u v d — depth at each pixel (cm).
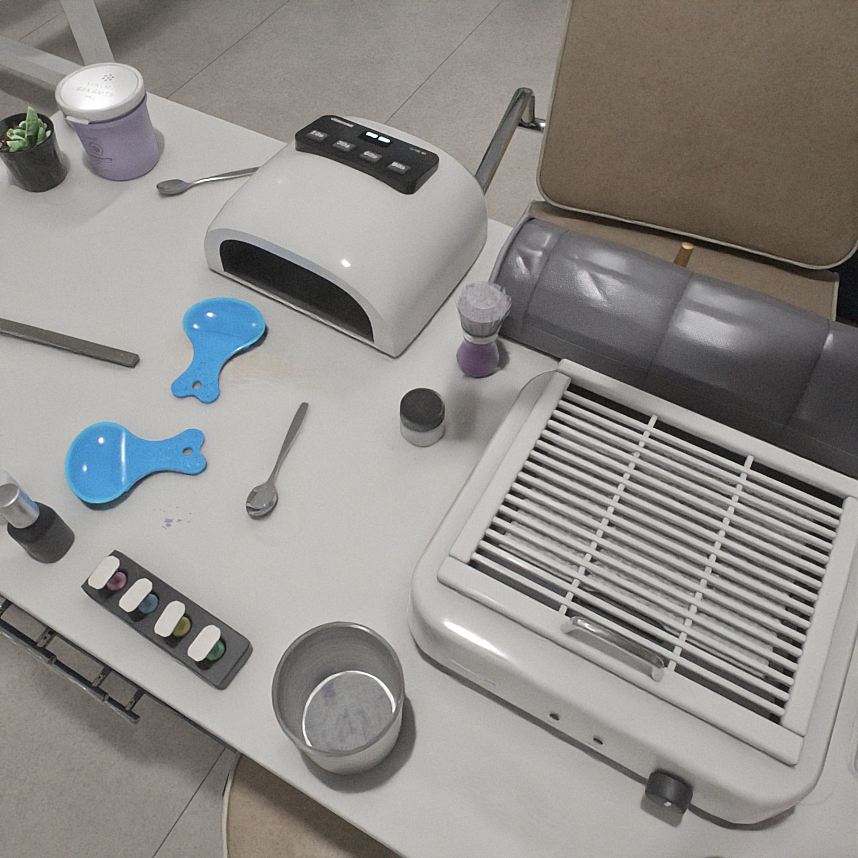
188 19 236.7
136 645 51.9
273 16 237.2
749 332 57.8
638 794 46.7
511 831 45.6
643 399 53.2
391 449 60.4
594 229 116.7
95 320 68.1
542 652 44.5
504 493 49.2
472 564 50.8
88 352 64.9
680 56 95.5
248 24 234.8
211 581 54.4
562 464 50.6
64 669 86.0
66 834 112.8
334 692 49.4
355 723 48.3
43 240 73.8
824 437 56.7
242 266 70.4
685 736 41.9
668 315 59.5
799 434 57.7
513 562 46.9
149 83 217.9
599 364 62.7
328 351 66.0
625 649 41.5
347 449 60.5
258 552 55.6
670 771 42.7
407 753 48.0
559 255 62.1
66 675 85.7
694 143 101.7
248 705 49.7
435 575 47.2
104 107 71.4
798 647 46.1
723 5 90.8
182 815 114.2
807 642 43.8
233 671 50.1
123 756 118.8
